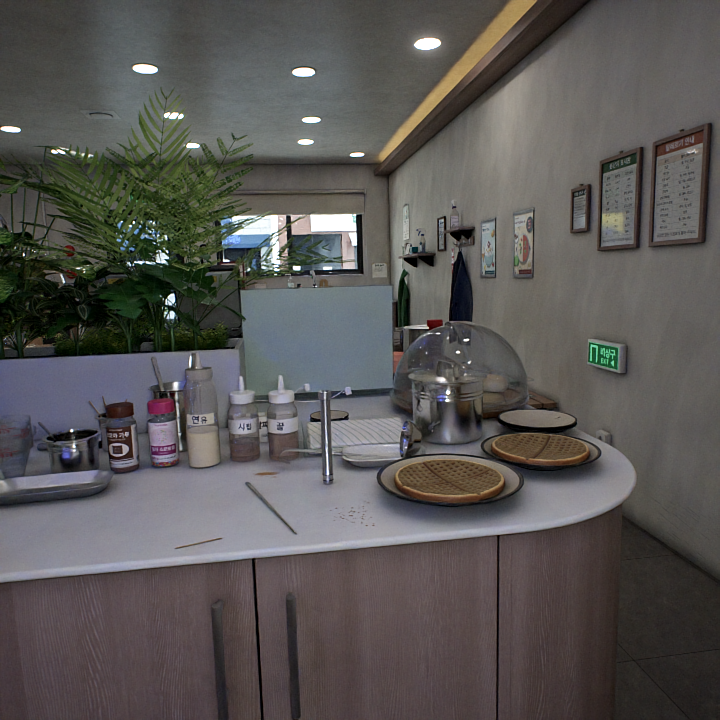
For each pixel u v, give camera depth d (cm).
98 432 108.0
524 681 85.3
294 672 74.9
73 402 130.1
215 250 138.7
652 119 257.2
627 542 265.0
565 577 85.3
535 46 360.1
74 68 418.5
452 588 81.4
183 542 77.3
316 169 801.7
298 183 800.8
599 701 94.2
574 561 85.8
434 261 609.6
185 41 376.6
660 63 250.3
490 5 338.0
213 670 77.9
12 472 108.2
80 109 517.9
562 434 113.2
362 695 81.7
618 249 286.9
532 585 83.4
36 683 74.6
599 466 102.3
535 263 377.5
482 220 467.2
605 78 290.8
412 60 421.8
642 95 263.1
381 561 79.3
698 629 200.3
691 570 239.1
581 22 309.9
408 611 80.9
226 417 135.6
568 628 86.9
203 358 133.0
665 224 250.6
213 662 77.7
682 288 243.6
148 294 126.8
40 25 347.3
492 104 435.3
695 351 237.9
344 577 78.8
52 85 453.0
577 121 318.7
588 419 322.4
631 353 280.6
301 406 156.2
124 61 407.9
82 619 74.3
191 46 385.0
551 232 354.1
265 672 79.0
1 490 97.1
